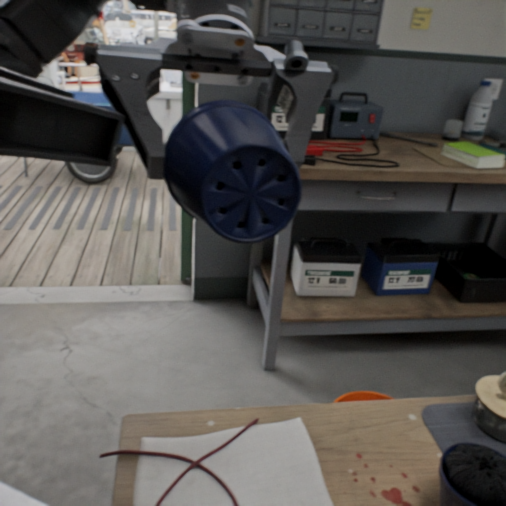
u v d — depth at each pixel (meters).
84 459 1.459
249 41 0.326
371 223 2.271
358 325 1.859
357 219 2.250
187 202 0.267
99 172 3.702
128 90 0.297
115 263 2.595
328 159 1.577
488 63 2.004
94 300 2.256
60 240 2.806
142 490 0.497
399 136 1.951
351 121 1.831
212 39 0.322
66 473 1.411
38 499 1.331
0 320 2.064
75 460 1.453
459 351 2.084
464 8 1.893
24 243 2.739
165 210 3.342
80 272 2.484
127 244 2.815
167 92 4.469
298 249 1.937
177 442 0.555
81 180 3.700
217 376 1.835
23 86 0.174
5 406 1.628
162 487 0.502
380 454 0.561
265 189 0.248
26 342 1.942
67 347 1.931
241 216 0.251
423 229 2.327
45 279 2.397
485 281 1.926
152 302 2.272
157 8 0.428
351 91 1.976
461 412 0.629
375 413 0.620
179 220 3.197
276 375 1.863
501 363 2.028
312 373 1.888
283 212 0.256
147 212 3.286
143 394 1.723
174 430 0.572
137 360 1.888
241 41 0.329
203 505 0.486
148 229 3.026
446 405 0.639
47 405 1.645
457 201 1.658
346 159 1.577
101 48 0.310
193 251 2.275
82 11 0.509
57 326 2.052
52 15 0.478
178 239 2.927
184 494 0.496
